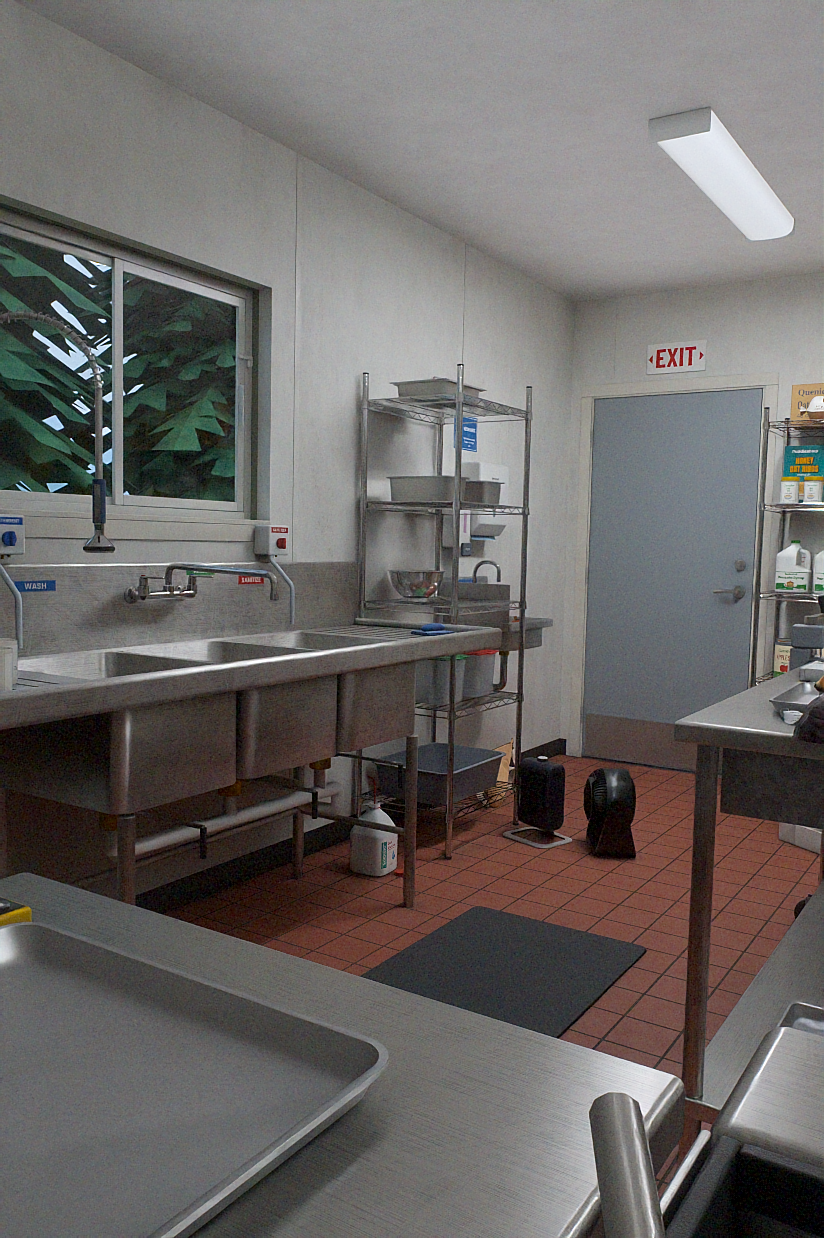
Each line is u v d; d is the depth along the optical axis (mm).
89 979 670
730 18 2581
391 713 3152
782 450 5043
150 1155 486
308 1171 478
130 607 2956
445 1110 532
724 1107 550
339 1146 499
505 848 3982
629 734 5573
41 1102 530
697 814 1772
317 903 3334
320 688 2833
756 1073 578
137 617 2982
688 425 5296
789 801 1757
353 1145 500
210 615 3242
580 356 5606
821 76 2885
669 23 2612
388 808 4295
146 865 3144
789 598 5065
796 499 4680
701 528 5289
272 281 3471
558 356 5472
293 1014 584
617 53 2777
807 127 3234
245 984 678
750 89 2976
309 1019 578
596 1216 458
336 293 3778
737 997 2701
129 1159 483
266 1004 596
